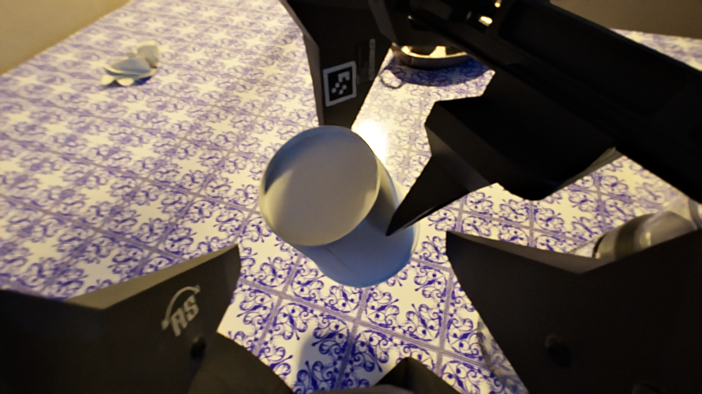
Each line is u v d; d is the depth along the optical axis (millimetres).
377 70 148
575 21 61
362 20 127
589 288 56
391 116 356
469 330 217
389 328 219
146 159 320
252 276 243
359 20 126
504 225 268
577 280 58
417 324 220
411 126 345
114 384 57
